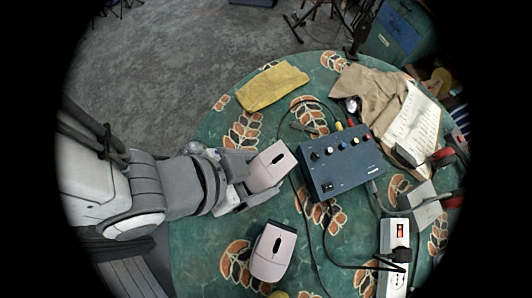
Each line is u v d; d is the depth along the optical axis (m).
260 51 1.580
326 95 0.489
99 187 0.076
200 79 1.453
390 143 0.431
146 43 1.665
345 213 0.372
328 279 0.321
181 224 0.360
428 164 0.410
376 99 0.469
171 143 1.236
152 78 1.468
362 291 0.307
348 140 0.383
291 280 0.322
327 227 0.355
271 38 1.654
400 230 0.321
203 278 0.320
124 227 0.111
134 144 1.229
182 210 0.171
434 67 1.160
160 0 2.036
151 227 0.133
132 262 0.664
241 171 0.228
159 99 1.380
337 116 0.464
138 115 1.324
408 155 0.405
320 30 1.729
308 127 0.443
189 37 1.671
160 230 0.818
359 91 0.494
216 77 1.460
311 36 1.683
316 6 1.504
